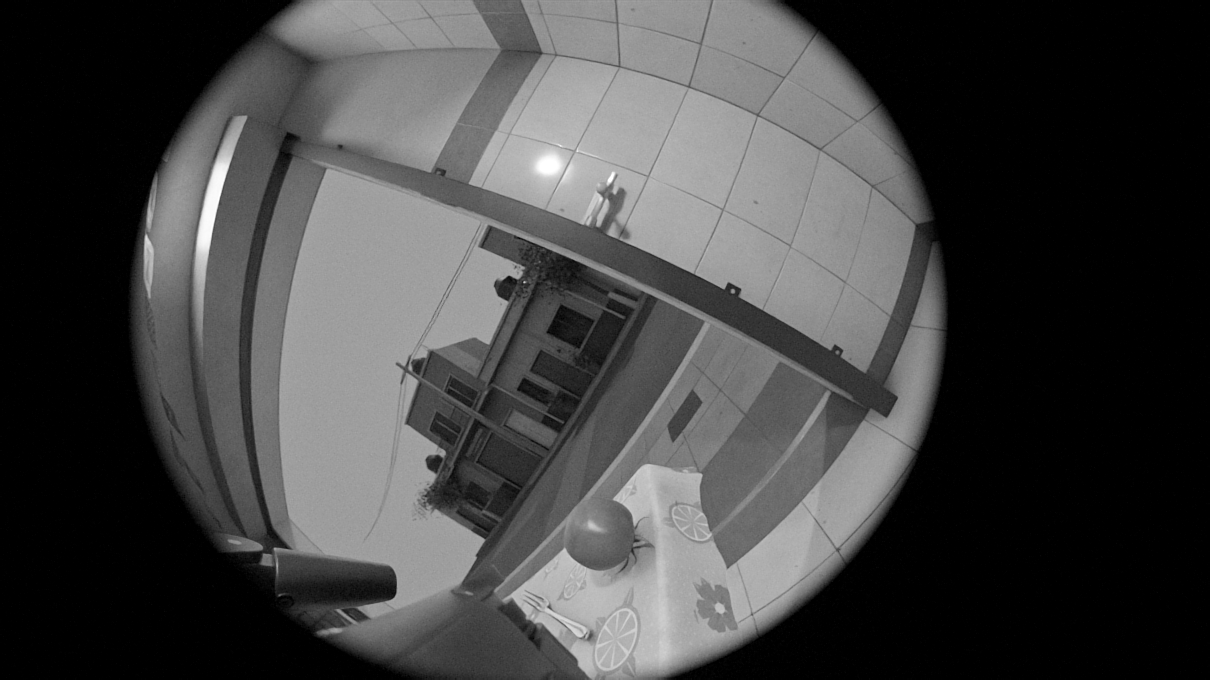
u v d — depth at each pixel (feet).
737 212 1.862
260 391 4.489
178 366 3.298
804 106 1.281
